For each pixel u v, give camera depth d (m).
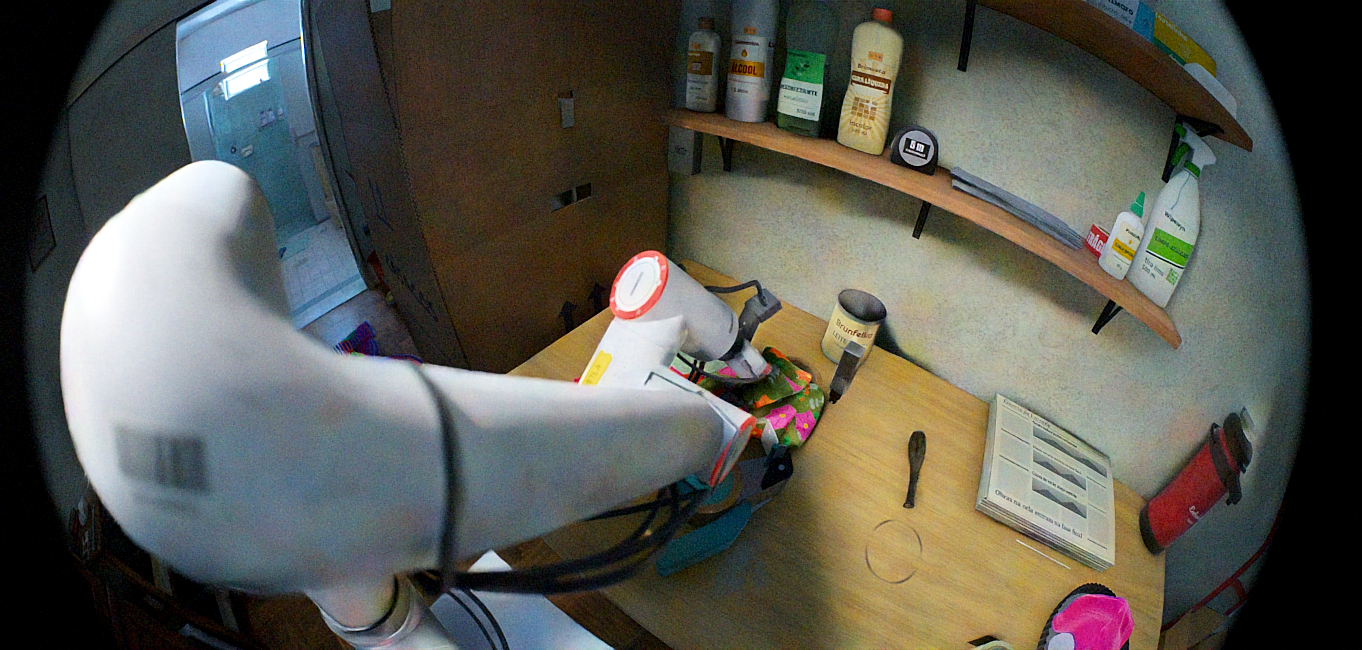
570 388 0.192
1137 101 0.229
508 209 0.629
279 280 0.103
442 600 0.441
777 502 0.522
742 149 0.806
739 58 0.556
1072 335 0.497
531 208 0.667
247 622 0.548
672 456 0.243
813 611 0.394
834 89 0.614
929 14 0.424
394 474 0.084
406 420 0.095
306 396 0.068
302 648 0.595
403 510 0.083
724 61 0.714
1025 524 0.417
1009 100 0.415
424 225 0.515
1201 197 0.180
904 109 0.552
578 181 0.724
